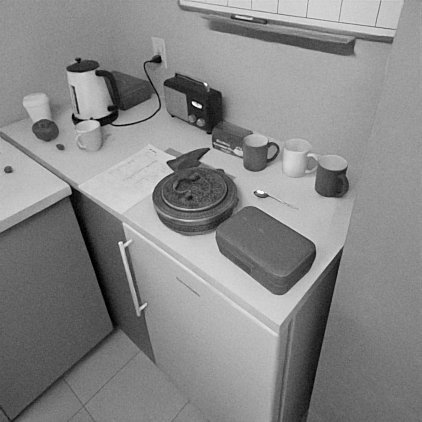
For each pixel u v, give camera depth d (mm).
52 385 1560
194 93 1312
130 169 1206
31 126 1482
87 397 1514
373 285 706
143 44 1586
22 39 1434
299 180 1119
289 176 1129
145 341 1539
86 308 1461
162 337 1320
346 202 1029
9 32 1394
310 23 1030
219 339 992
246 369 961
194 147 1302
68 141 1374
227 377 1074
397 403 819
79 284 1385
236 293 804
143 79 1703
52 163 1258
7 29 1386
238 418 1163
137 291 1316
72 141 1373
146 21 1505
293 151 1155
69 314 1404
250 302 785
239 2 1153
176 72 1387
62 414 1475
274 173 1154
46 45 1506
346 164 1016
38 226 1163
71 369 1606
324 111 1140
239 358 960
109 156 1278
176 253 912
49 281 1276
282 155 1235
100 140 1300
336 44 1021
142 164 1227
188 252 905
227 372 1058
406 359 739
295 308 781
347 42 935
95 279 1439
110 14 1645
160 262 1027
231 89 1358
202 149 1271
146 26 1519
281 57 1155
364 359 825
